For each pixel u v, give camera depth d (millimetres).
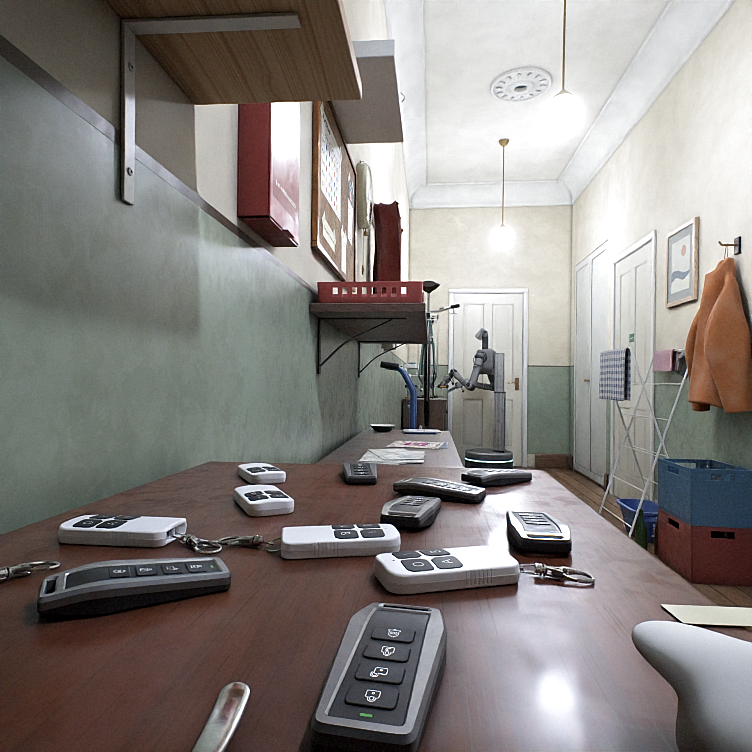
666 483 3096
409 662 174
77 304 462
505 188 6592
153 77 585
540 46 3914
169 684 179
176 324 638
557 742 153
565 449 6562
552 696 175
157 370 595
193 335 683
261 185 828
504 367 6650
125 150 524
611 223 5146
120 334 525
